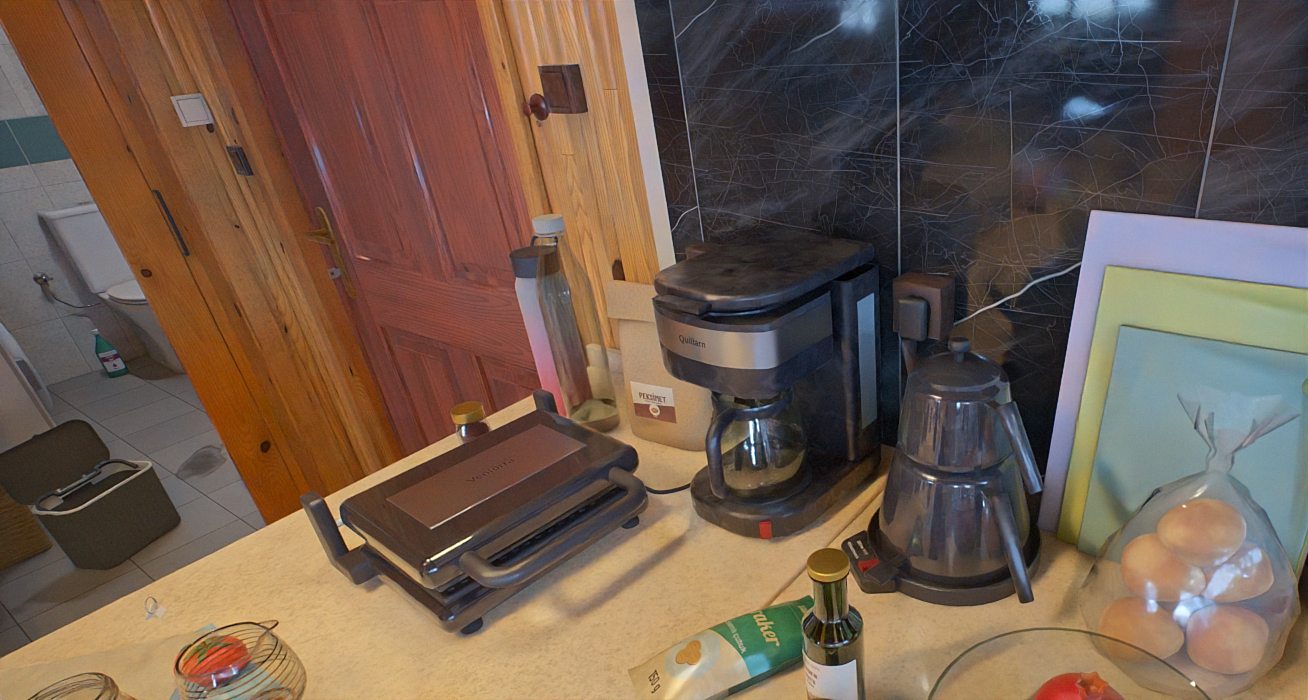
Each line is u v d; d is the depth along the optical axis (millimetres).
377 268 1839
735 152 1007
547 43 1123
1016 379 923
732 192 1040
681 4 951
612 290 1060
